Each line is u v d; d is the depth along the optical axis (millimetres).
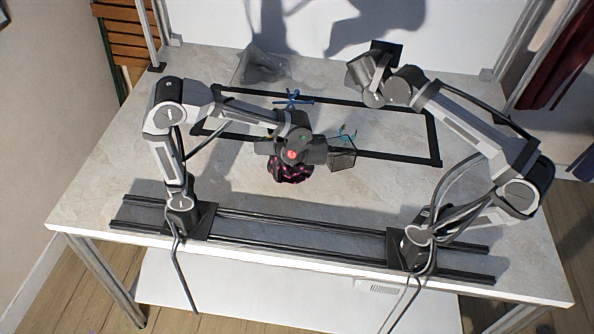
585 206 2272
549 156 2302
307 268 1058
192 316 1780
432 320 1577
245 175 1189
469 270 1011
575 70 1873
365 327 1548
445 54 1518
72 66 1866
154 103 722
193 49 1616
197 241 1034
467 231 1088
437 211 809
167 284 1633
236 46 1626
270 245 1017
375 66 733
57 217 1069
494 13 1376
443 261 1025
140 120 1329
